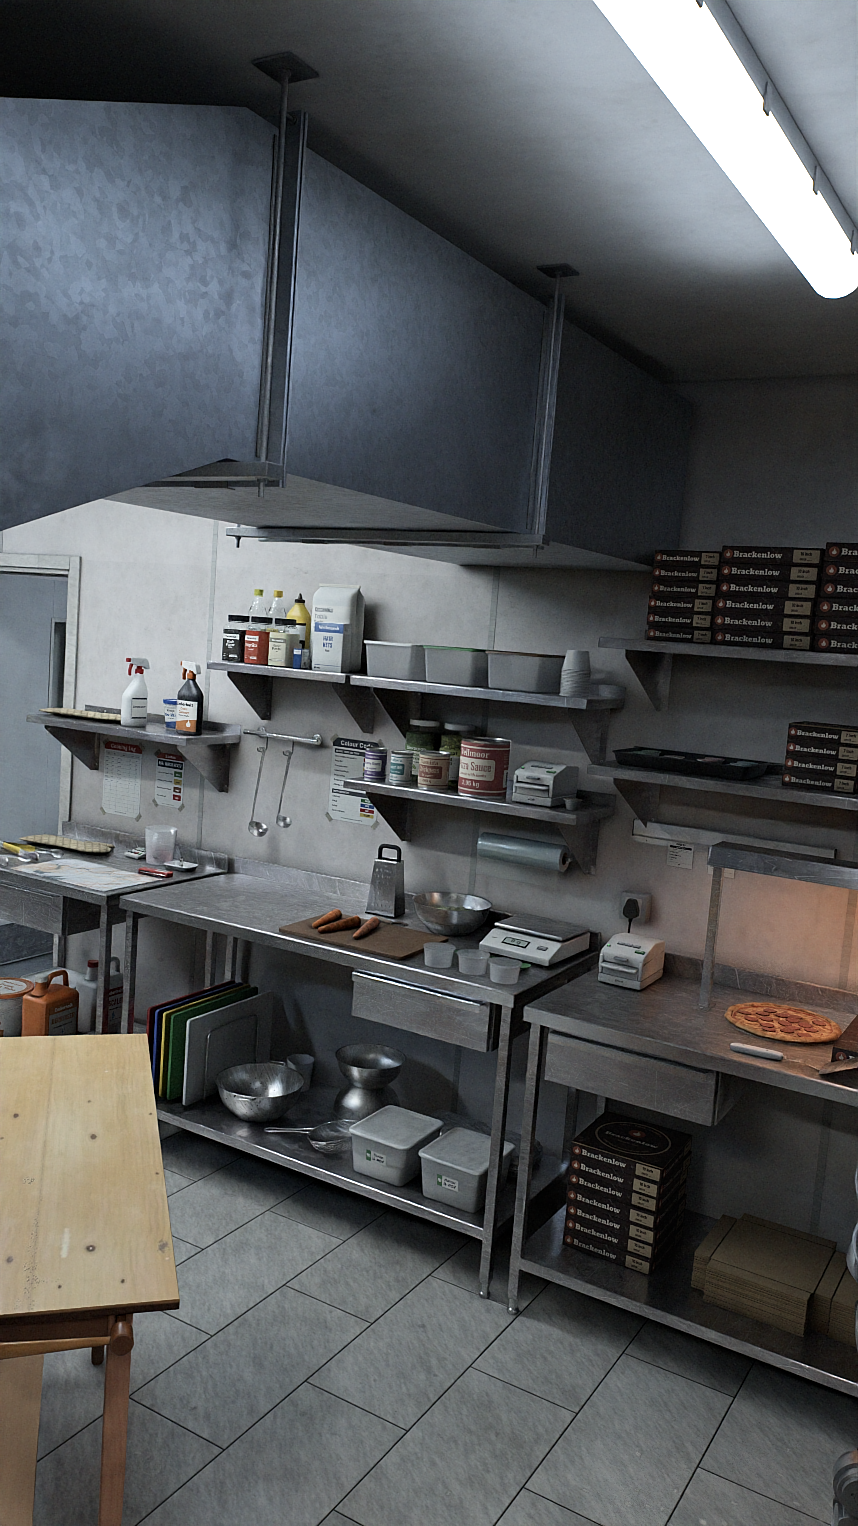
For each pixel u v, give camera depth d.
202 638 4.465
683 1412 2.841
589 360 2.782
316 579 4.172
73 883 4.011
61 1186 2.191
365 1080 3.798
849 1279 3.004
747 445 3.358
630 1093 2.972
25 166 1.372
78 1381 2.788
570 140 1.847
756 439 3.344
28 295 1.395
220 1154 4.026
